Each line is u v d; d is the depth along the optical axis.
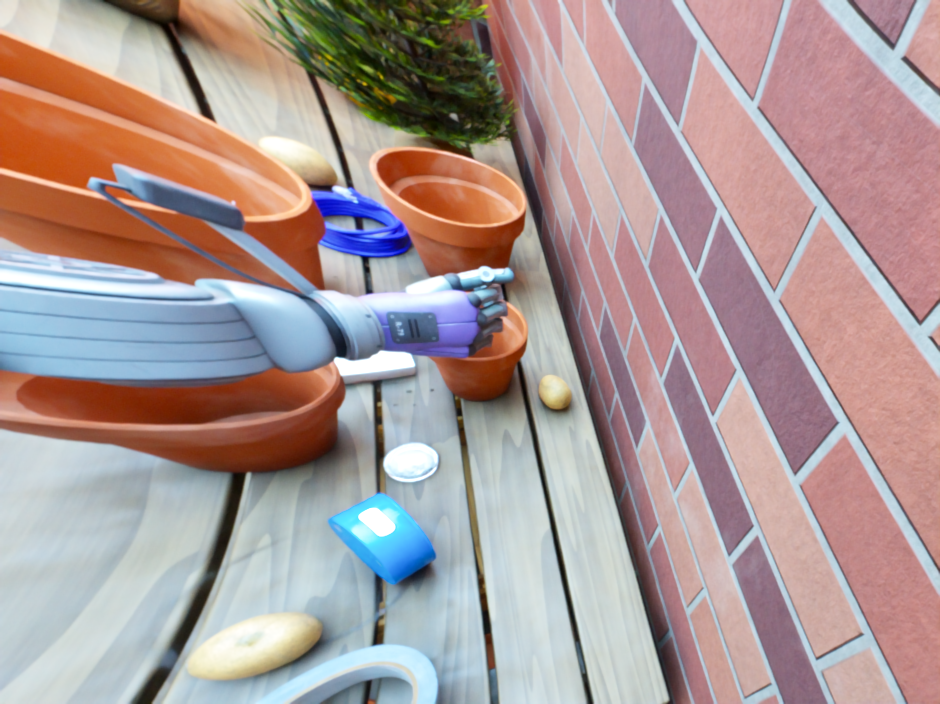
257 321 0.449
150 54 0.868
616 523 0.669
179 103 0.834
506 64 1.157
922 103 0.234
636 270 0.596
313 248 0.645
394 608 0.526
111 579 0.506
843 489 0.311
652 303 0.563
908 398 0.259
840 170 0.285
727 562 0.468
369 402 0.645
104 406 0.530
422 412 0.662
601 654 0.569
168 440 0.484
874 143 0.261
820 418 0.323
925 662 0.269
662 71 0.472
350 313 0.478
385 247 0.789
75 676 0.477
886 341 0.268
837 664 0.337
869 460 0.289
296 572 0.523
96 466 0.549
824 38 0.285
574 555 0.624
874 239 0.268
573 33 0.695
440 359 0.609
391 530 0.487
